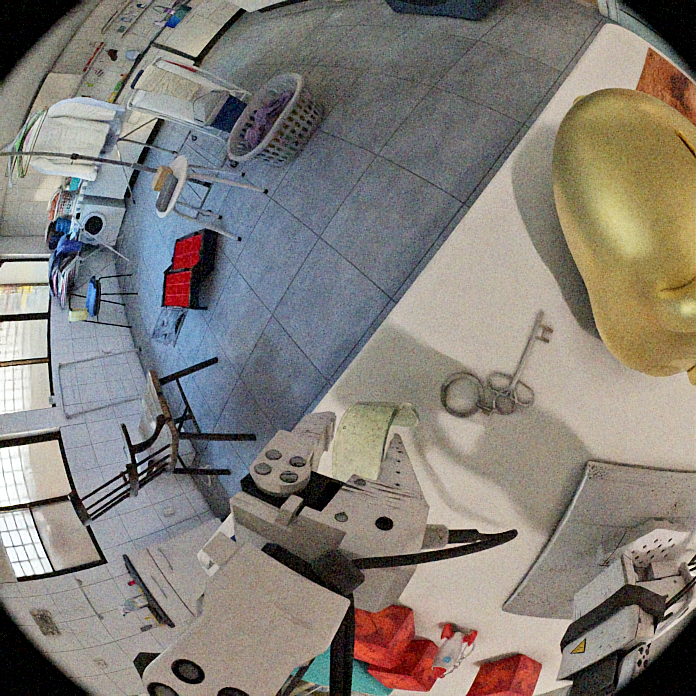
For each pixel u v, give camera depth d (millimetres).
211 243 1519
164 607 853
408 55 847
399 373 209
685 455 87
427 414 199
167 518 1565
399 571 65
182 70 881
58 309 1989
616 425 127
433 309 193
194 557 1251
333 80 1068
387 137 959
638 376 118
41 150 624
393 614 204
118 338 2425
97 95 1533
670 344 61
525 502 160
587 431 139
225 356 1541
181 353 1854
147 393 1288
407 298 203
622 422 124
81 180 1927
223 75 1674
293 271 1236
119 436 1764
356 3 923
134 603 842
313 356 1202
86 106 695
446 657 140
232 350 1500
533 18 450
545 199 144
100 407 1730
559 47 463
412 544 77
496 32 597
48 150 677
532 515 156
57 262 1813
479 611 171
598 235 73
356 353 1093
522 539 159
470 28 654
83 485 1246
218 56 1814
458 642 158
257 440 1442
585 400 140
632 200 52
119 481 1502
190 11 1204
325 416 170
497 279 168
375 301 1040
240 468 1560
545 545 148
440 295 190
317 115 1084
